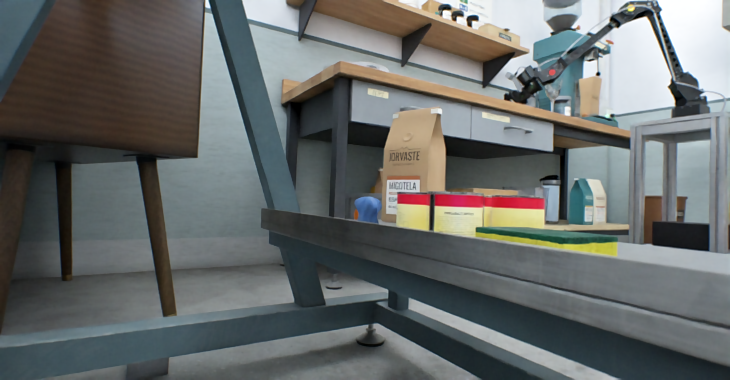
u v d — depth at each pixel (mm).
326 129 1450
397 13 1794
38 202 1287
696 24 2704
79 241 1344
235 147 1620
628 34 3073
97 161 1138
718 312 148
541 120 1832
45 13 547
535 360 758
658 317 165
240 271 1509
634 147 1639
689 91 1575
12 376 507
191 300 1085
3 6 507
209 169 1566
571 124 1922
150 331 590
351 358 735
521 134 1755
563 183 2731
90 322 880
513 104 1690
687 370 176
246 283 1313
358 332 878
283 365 694
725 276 147
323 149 1830
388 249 336
